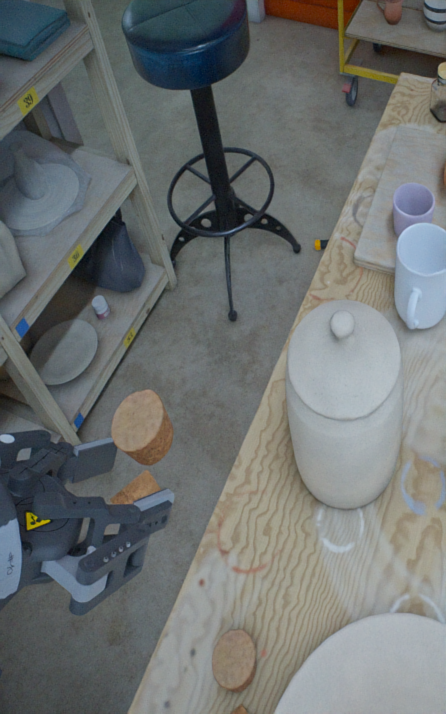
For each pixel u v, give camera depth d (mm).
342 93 2783
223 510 648
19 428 1666
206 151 1827
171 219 2301
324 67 2911
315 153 2528
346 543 626
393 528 635
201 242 2228
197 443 1753
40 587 1523
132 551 346
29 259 1517
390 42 2410
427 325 762
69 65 1419
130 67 2922
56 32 1405
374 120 2660
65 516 338
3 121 1269
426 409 718
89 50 1473
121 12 3238
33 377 1505
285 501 653
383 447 575
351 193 943
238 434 1769
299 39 3064
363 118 2669
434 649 534
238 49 1556
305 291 2087
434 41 2406
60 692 1388
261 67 2915
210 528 637
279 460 681
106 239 1850
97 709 1368
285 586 602
